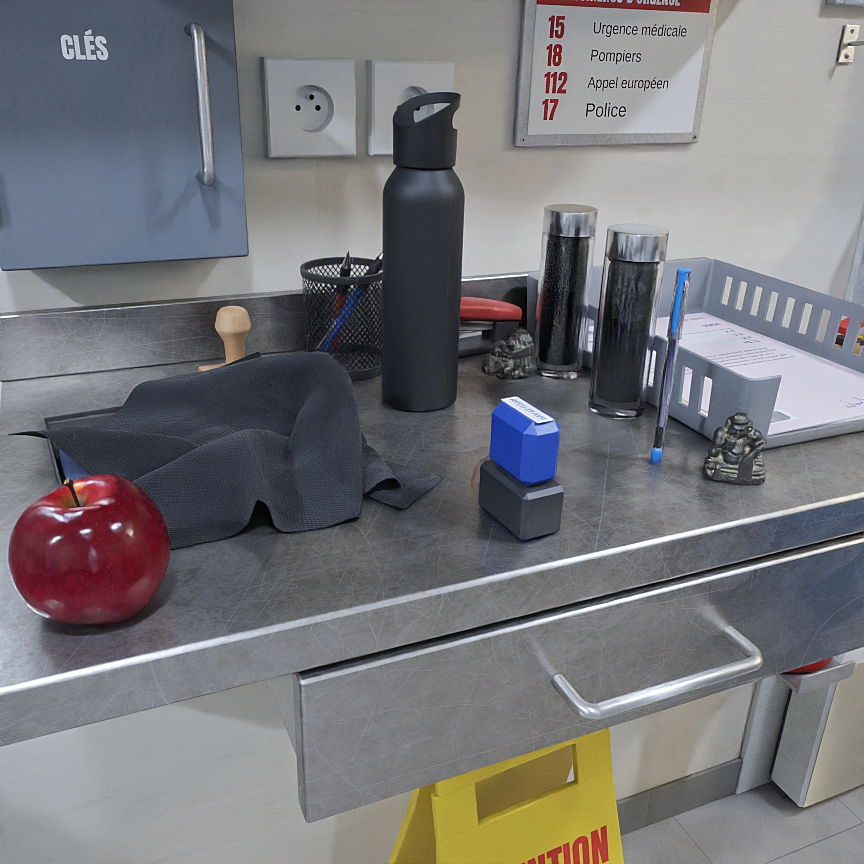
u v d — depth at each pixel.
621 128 0.920
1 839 0.966
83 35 0.640
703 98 0.947
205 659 0.443
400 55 0.807
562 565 0.520
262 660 0.457
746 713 1.460
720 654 0.613
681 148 0.971
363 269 0.824
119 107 0.668
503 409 0.537
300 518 0.555
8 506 0.562
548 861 0.887
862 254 1.132
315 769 0.500
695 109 0.948
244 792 1.082
